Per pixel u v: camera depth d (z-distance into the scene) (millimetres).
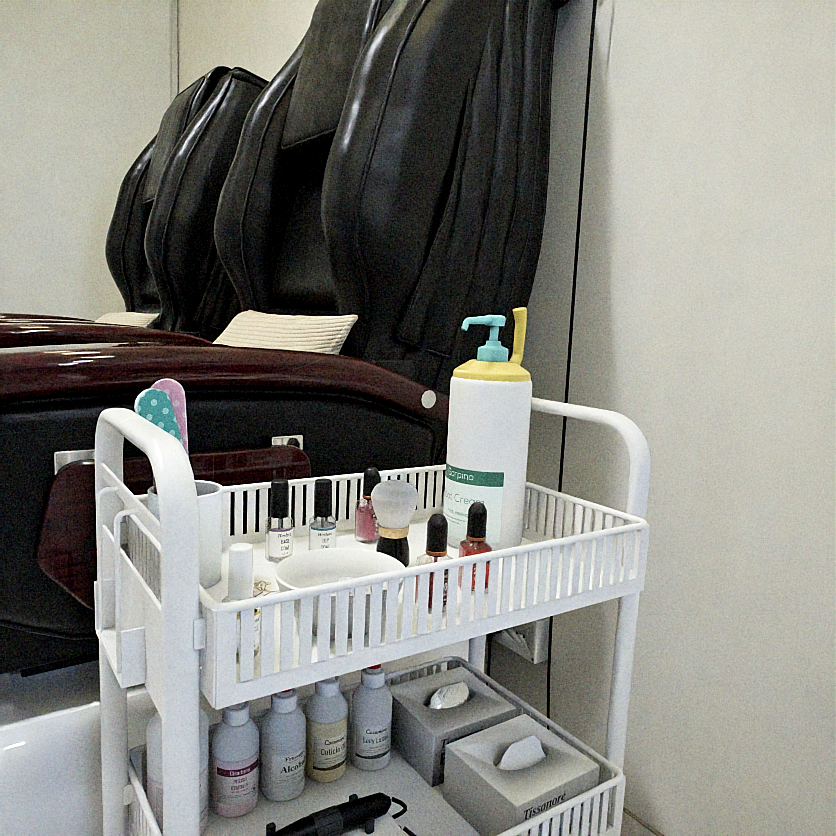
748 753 978
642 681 1118
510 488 730
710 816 1031
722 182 968
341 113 1068
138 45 2707
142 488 699
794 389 902
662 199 1046
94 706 785
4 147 2499
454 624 535
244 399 781
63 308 2684
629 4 1076
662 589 1079
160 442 450
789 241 898
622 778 688
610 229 1125
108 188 2716
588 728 1215
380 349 997
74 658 831
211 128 1714
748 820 983
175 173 1684
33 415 657
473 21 1002
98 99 2653
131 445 710
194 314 1746
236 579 484
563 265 1209
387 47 954
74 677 840
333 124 1085
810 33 866
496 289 1081
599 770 720
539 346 1265
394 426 903
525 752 720
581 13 1151
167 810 450
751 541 959
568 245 1198
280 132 1278
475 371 717
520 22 1064
